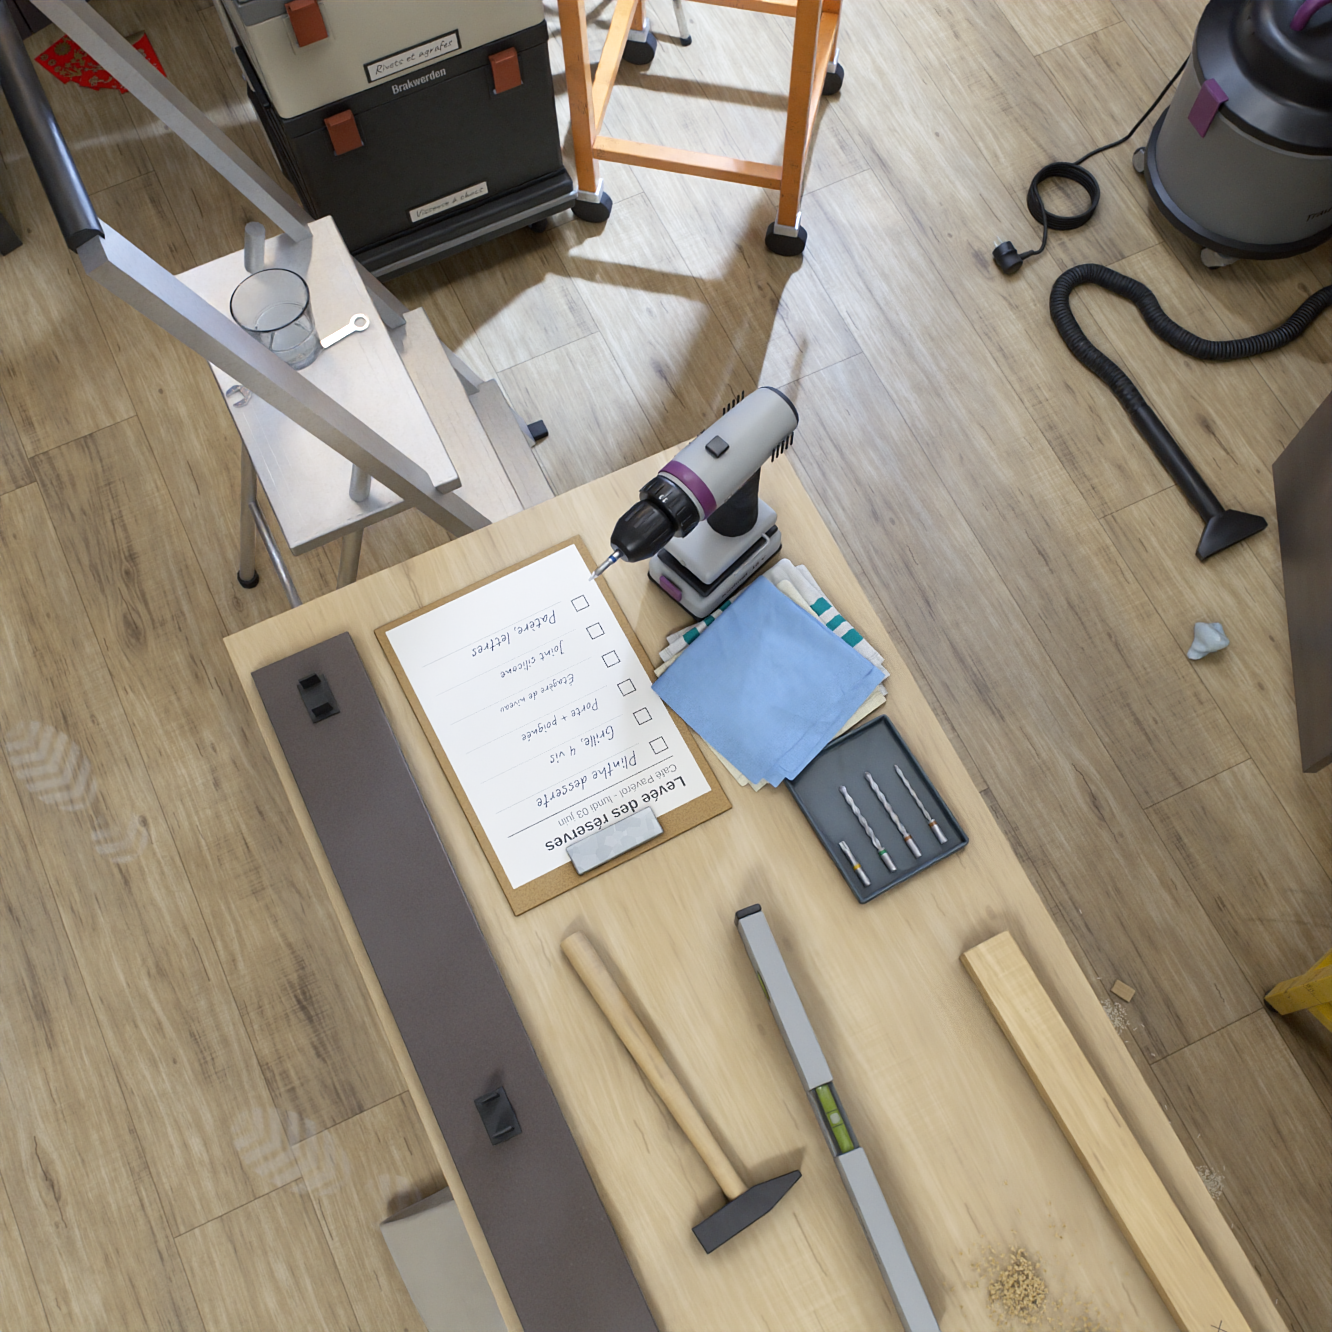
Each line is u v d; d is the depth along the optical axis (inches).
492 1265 51.01
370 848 55.27
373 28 78.01
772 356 98.60
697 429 96.88
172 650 92.33
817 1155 52.03
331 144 83.95
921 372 98.02
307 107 80.85
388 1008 53.94
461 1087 52.37
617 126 104.95
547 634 58.49
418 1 77.74
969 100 105.22
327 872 55.64
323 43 77.28
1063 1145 52.02
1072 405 97.04
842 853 55.45
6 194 103.83
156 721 90.80
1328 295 98.10
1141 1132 52.12
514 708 57.49
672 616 58.83
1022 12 107.73
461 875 55.52
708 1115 52.53
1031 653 91.39
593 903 55.09
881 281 100.39
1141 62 106.09
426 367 77.01
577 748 56.92
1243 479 95.08
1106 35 106.93
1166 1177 51.61
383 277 95.40
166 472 96.44
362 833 55.47
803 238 99.16
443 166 89.82
